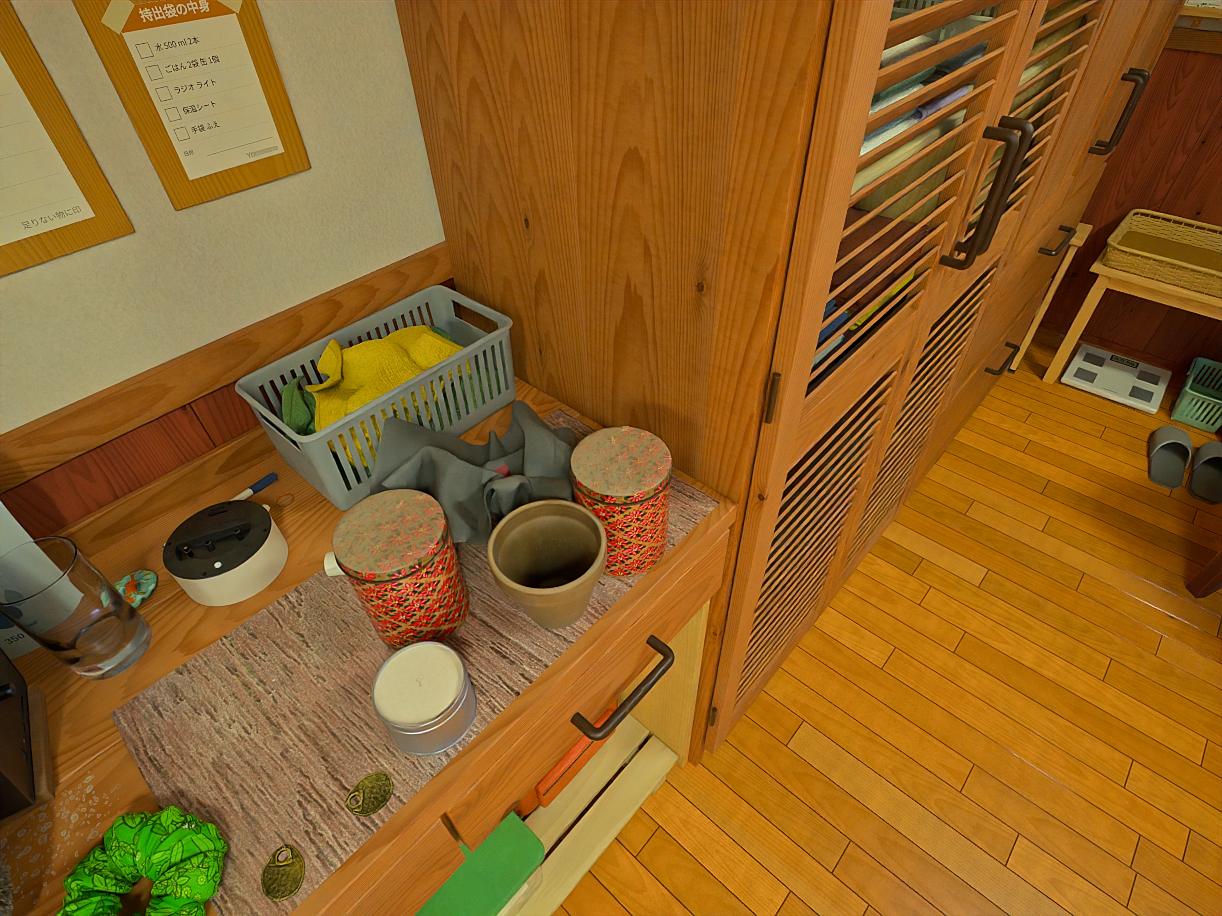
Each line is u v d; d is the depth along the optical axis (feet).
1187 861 3.866
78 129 1.877
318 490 2.584
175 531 2.276
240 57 2.090
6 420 2.082
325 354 2.651
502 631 2.125
